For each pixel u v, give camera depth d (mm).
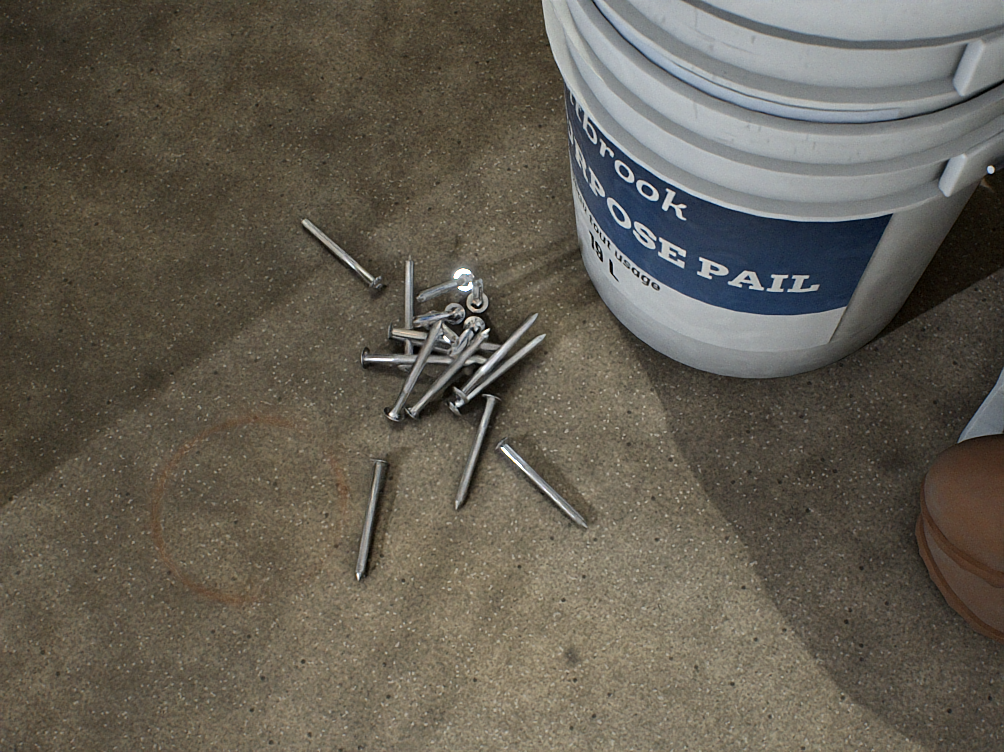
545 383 1091
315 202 1149
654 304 1022
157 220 1144
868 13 636
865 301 983
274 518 1055
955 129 769
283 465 1069
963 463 928
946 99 741
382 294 1119
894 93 714
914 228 889
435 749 994
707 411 1082
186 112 1179
